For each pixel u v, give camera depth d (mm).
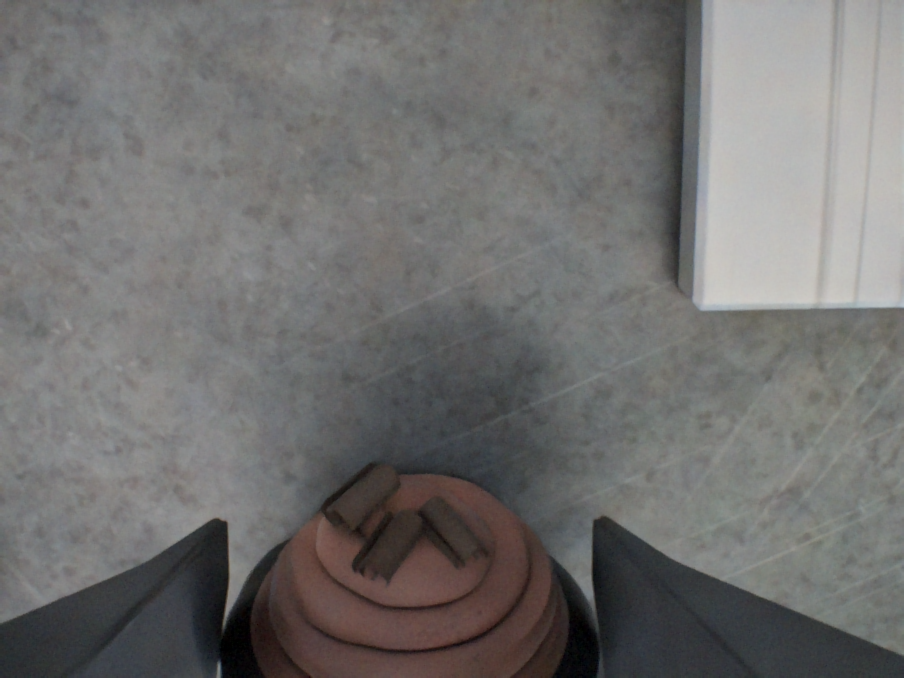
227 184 169
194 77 163
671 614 120
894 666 96
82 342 180
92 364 181
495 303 176
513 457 185
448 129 166
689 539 191
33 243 173
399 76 163
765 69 147
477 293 175
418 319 177
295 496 189
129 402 183
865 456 184
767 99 148
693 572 131
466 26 160
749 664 98
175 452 187
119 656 108
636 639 135
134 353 180
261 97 164
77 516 192
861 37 145
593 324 177
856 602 195
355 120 165
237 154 168
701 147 152
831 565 192
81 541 194
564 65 162
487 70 162
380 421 184
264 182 169
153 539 193
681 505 188
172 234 173
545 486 187
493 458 186
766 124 150
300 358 180
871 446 183
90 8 160
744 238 156
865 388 180
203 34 161
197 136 167
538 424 183
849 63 146
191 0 159
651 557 139
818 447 184
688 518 189
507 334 177
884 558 192
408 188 169
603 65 162
